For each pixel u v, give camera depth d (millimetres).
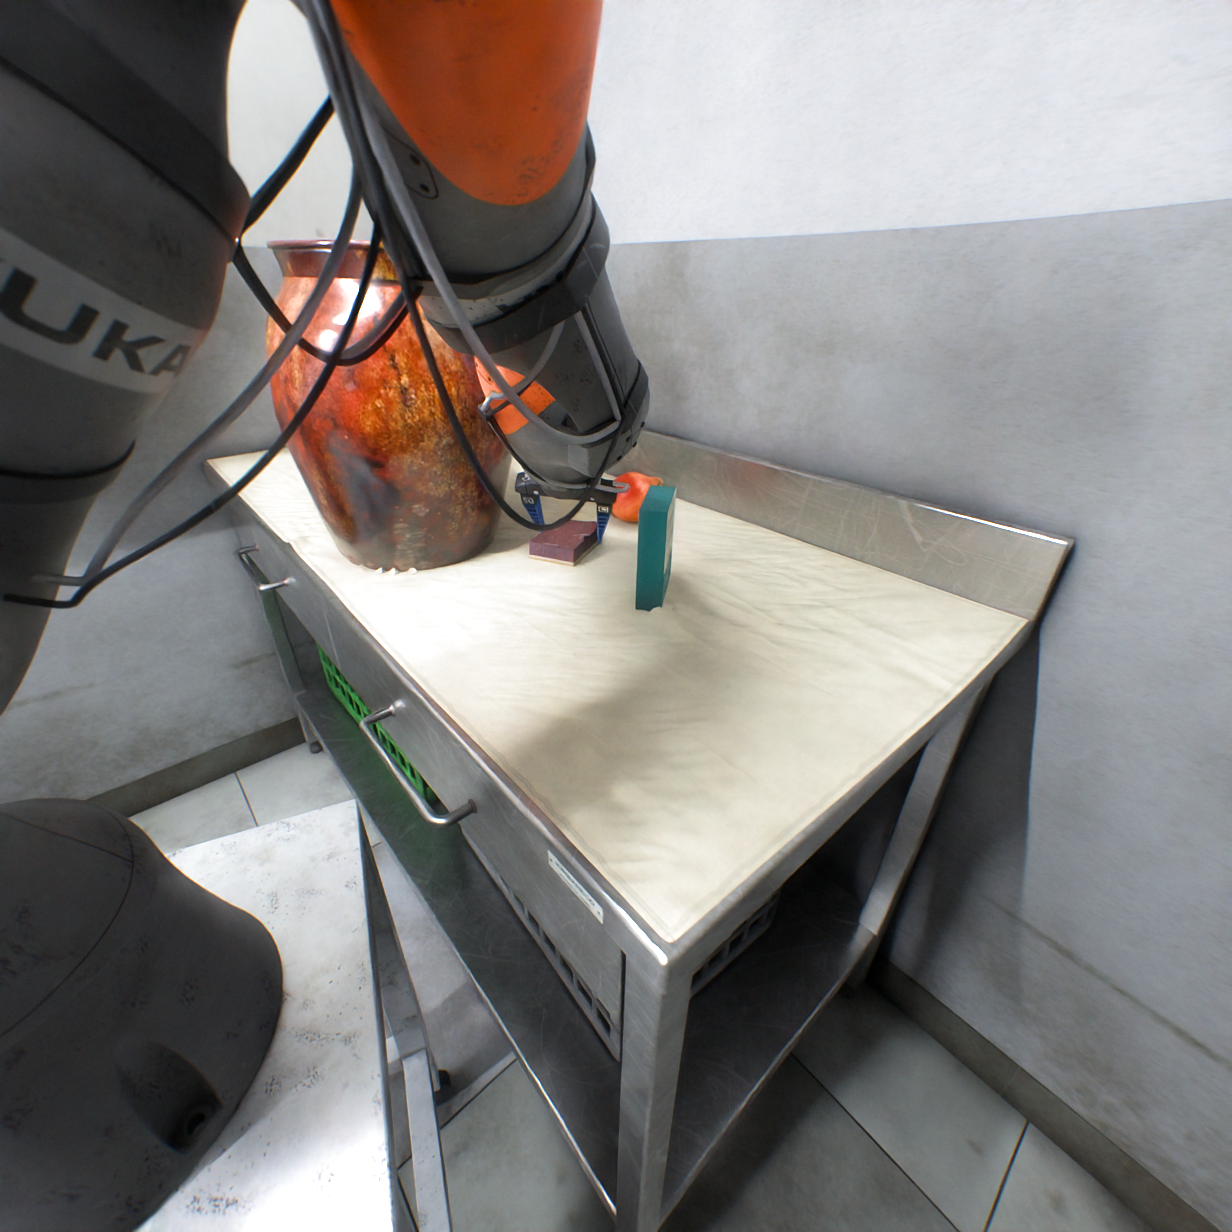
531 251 332
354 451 684
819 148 731
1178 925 715
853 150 704
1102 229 570
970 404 695
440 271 243
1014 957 890
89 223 190
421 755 698
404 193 220
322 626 909
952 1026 1022
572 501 1050
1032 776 780
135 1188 364
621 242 1015
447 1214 722
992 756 812
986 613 706
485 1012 1099
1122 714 682
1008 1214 882
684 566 819
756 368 895
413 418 674
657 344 1027
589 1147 763
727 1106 800
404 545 771
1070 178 576
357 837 606
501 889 1058
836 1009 1105
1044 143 583
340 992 475
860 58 673
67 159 182
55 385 211
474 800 593
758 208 813
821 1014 1097
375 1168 385
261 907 539
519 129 241
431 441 695
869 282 735
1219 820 651
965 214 643
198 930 414
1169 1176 833
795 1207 879
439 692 574
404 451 689
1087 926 794
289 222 1241
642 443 1095
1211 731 630
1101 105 550
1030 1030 912
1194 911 698
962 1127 962
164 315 222
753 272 848
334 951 504
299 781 1600
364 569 802
